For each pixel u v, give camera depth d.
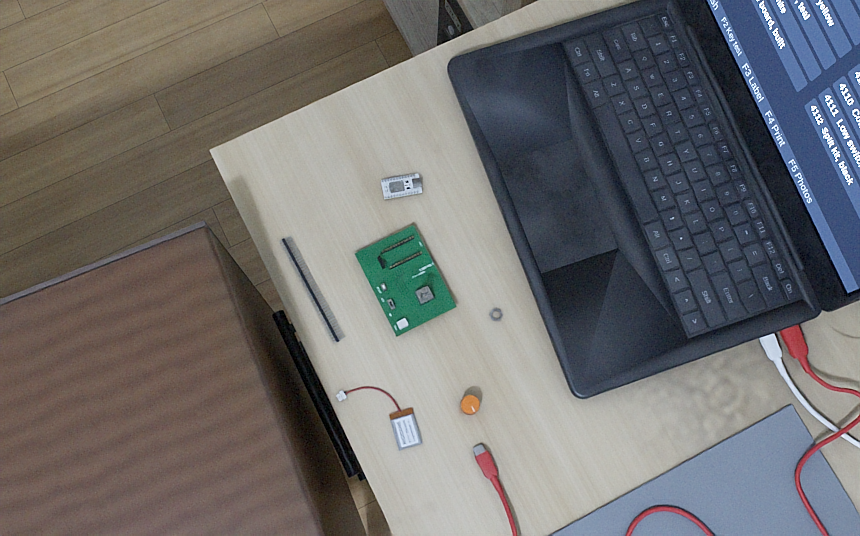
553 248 0.726
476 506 0.683
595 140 0.751
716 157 0.748
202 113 1.570
